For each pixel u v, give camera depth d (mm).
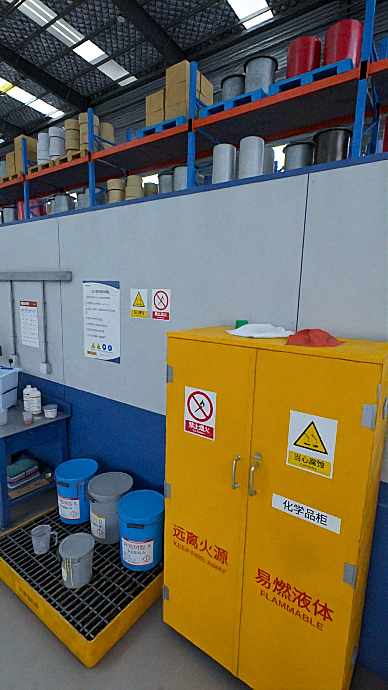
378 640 1649
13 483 2828
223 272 1903
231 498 1482
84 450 2891
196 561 1648
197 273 2005
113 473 2467
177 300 2116
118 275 2395
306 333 1439
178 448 1628
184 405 1574
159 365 2270
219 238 1892
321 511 1252
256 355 1330
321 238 1580
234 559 1512
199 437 1545
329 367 1173
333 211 1536
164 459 2348
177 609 1768
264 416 1341
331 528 1237
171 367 1591
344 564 1226
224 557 1544
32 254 2994
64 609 1800
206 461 1538
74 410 2906
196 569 1655
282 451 1314
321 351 1181
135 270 2294
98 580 1986
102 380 2638
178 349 1555
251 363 1342
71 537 2028
